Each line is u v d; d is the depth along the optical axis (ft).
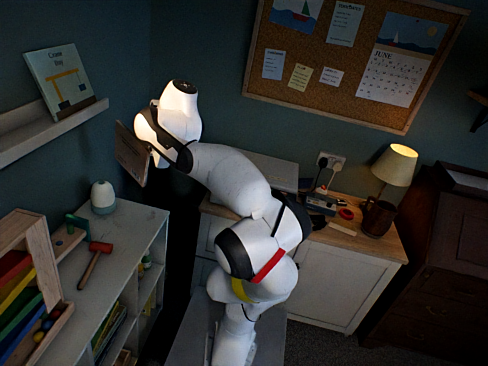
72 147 3.734
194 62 5.099
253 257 1.888
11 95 2.696
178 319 5.658
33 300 2.422
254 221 1.976
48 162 3.383
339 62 4.720
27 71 2.797
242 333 3.138
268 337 3.689
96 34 3.632
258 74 5.004
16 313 2.349
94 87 3.861
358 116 5.118
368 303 5.298
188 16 4.739
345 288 5.216
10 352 2.308
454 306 4.991
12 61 2.619
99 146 4.333
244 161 2.054
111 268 3.422
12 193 2.992
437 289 4.849
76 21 3.250
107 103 3.608
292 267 2.127
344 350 5.805
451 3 4.149
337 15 4.391
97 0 3.494
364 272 4.950
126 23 4.205
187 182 6.450
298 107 5.167
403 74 4.670
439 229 4.616
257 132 5.596
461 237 4.593
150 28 4.919
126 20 4.186
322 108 5.140
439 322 5.249
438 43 4.384
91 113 3.344
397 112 4.986
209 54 4.993
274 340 3.673
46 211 3.563
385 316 5.390
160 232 4.592
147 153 3.363
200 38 4.883
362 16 4.353
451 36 4.303
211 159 2.094
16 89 2.731
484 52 4.391
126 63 4.477
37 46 2.835
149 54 5.134
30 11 2.667
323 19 4.447
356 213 5.442
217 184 2.010
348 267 4.945
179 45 4.990
